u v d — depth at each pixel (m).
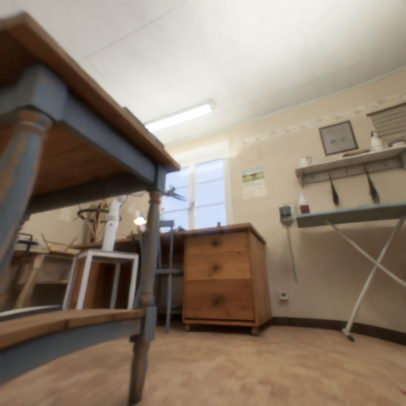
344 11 2.001
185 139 3.385
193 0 1.854
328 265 2.095
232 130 3.100
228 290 1.704
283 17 1.970
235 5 1.884
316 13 1.976
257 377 0.803
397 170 2.153
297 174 2.453
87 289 2.263
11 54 0.541
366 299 1.917
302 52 2.227
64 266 3.205
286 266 2.233
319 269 2.113
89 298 2.214
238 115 2.969
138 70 2.379
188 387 0.721
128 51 2.201
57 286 3.083
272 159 2.700
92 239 3.367
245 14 1.935
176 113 2.888
